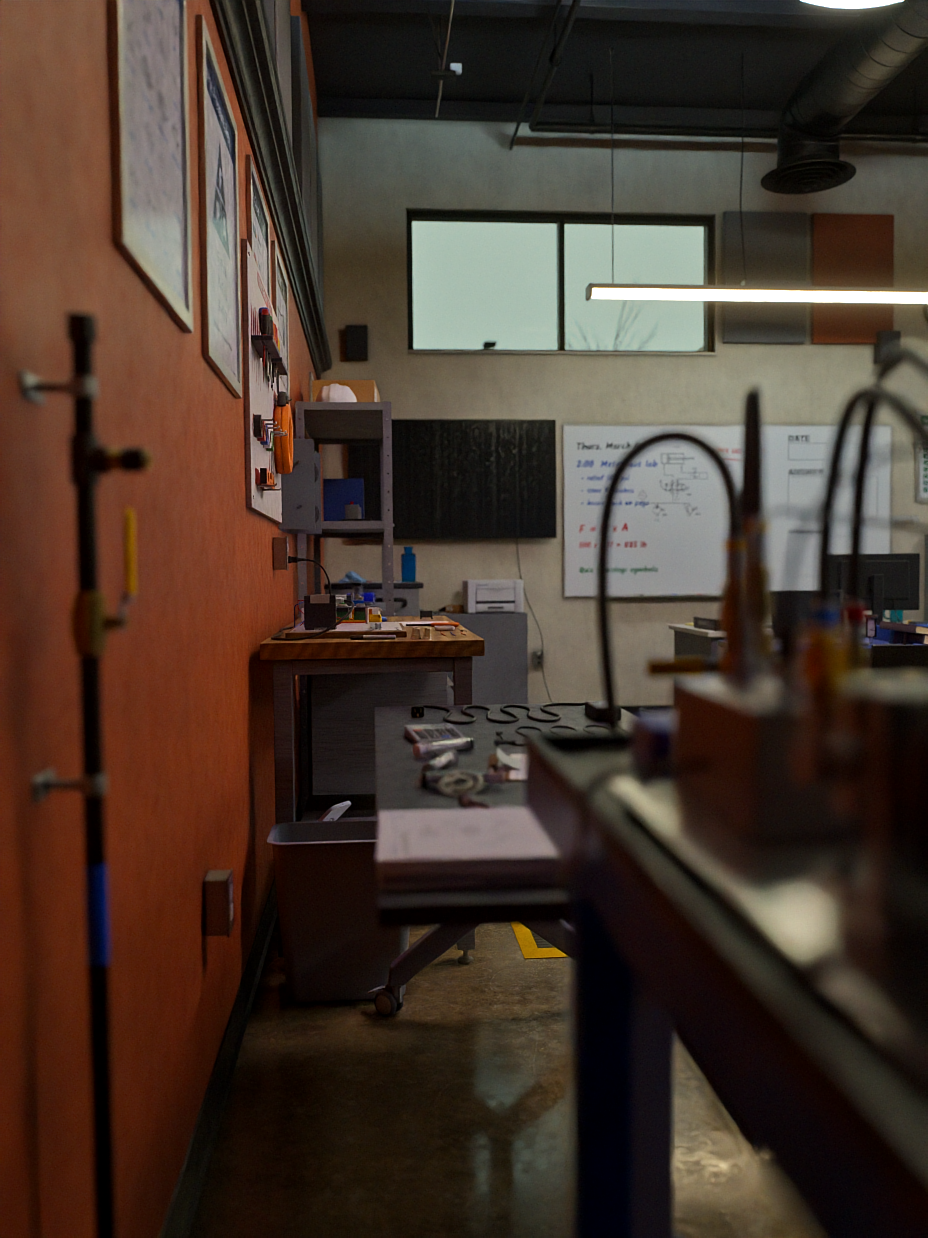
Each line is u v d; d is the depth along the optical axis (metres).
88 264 1.203
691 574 7.328
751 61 6.468
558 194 7.146
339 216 7.027
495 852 1.110
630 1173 0.723
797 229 7.248
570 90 6.840
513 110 7.006
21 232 0.971
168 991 1.607
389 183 7.045
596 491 7.244
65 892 1.081
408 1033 2.400
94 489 0.996
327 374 7.066
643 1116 1.142
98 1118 1.017
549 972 2.755
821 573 0.875
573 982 0.738
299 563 4.286
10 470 0.933
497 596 6.727
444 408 7.143
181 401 1.789
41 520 1.019
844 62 5.239
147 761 1.482
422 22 5.971
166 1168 1.572
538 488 7.130
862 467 0.562
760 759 0.566
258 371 2.894
